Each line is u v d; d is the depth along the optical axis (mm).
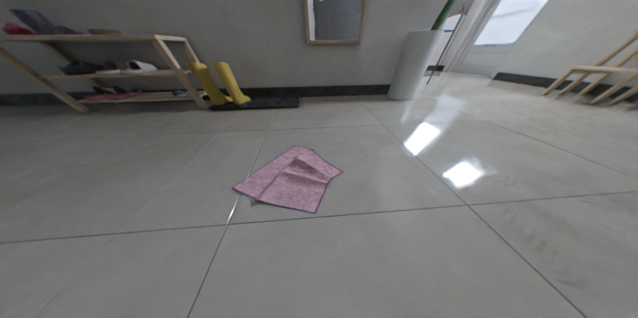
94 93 1150
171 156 591
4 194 440
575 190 435
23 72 815
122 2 816
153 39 755
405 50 987
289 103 1148
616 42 1174
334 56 1100
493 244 318
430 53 960
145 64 949
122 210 392
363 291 258
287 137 712
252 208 394
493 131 746
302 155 566
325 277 274
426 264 289
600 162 540
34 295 257
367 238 330
